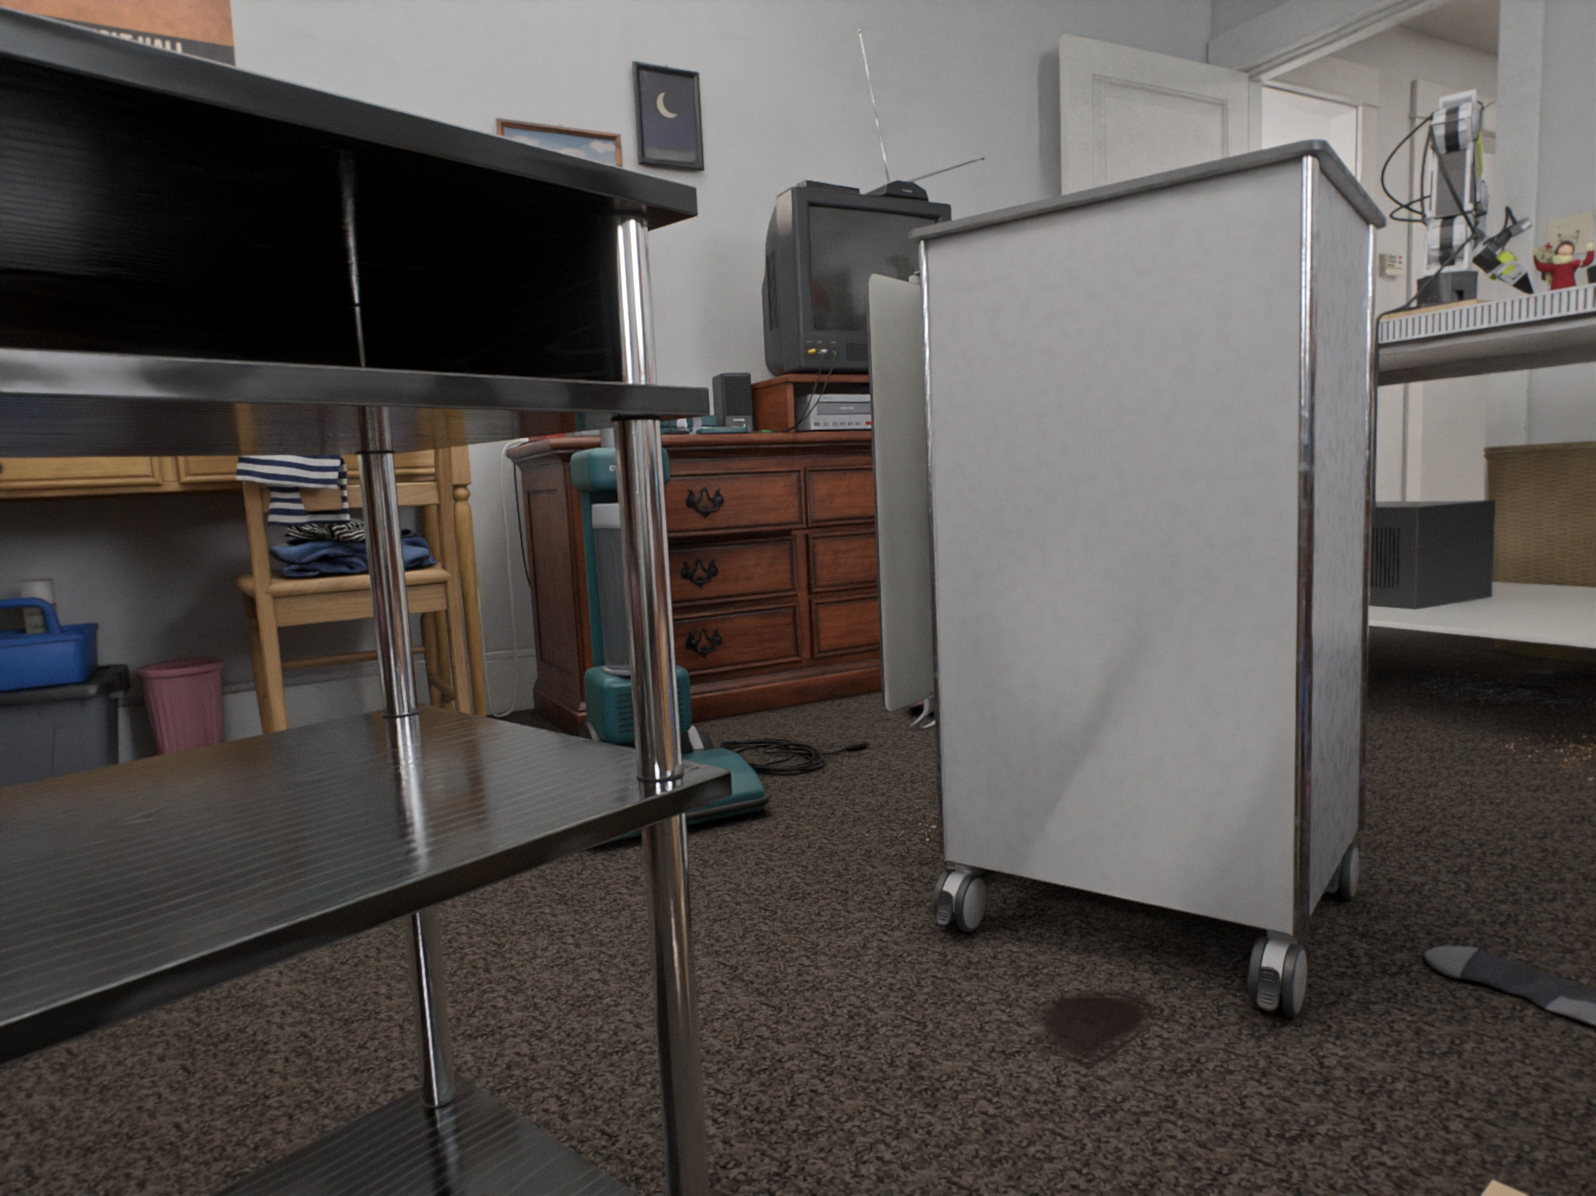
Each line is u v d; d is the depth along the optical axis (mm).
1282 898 1034
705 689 2518
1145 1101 916
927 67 3253
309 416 477
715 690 2529
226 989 1221
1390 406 4631
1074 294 1088
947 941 1253
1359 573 1258
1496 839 1495
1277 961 1031
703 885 1470
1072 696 1148
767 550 2568
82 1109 986
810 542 2625
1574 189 2888
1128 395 1066
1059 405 1114
